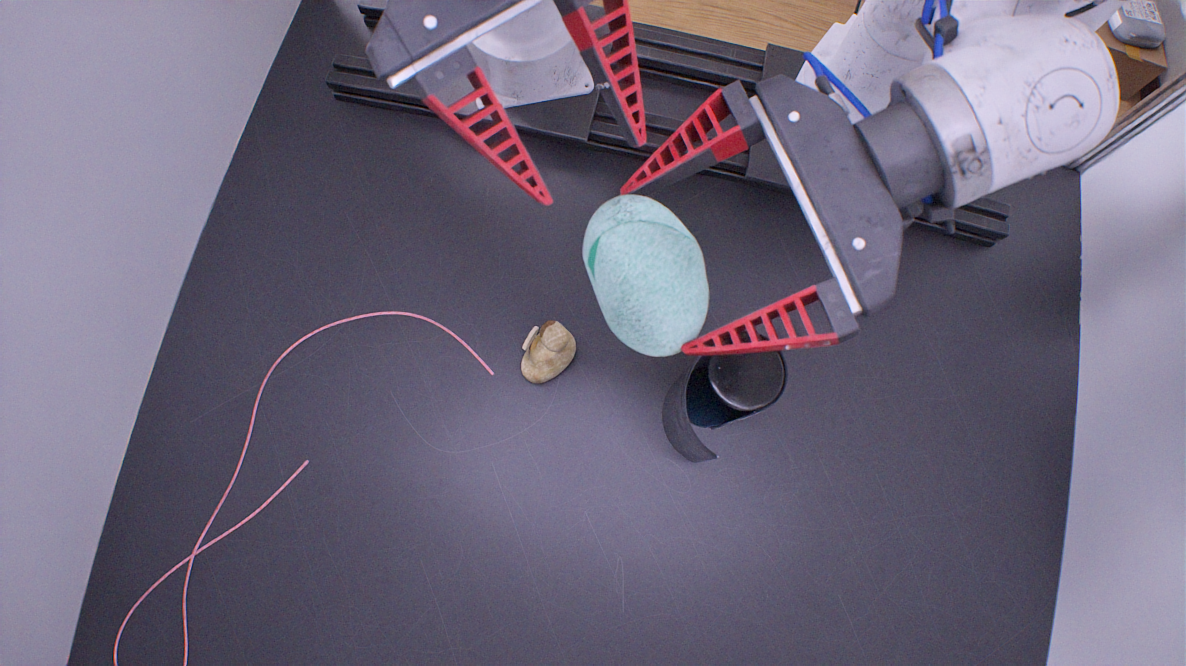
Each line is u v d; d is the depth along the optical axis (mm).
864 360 675
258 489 644
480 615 617
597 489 645
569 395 667
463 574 626
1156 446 530
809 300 347
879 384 669
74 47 470
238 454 652
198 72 634
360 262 700
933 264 700
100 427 607
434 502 642
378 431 658
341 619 615
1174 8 1497
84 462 592
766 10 1652
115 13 502
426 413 662
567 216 712
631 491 645
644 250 342
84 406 579
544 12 593
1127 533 540
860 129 323
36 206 475
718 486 645
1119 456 577
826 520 637
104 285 575
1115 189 657
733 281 695
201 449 653
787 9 1654
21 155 448
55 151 481
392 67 295
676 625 615
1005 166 296
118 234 579
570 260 700
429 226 709
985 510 637
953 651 604
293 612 616
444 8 294
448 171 725
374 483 646
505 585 624
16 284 472
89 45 485
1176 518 485
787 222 711
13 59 417
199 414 661
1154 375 552
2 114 421
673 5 1654
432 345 679
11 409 490
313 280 695
